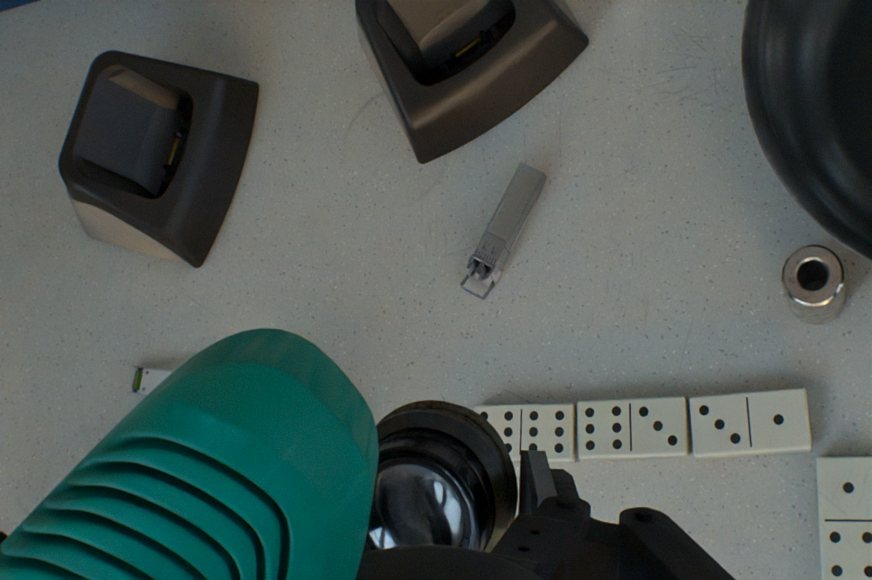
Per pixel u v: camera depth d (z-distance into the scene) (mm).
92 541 108
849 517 423
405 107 515
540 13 501
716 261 475
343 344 535
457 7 518
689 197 486
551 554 220
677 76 502
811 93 468
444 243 527
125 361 583
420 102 514
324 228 555
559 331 495
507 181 522
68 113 641
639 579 250
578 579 255
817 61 472
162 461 106
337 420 110
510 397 496
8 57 671
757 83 448
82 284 606
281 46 593
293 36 591
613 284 490
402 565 165
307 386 110
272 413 107
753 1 455
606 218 499
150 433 108
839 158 458
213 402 106
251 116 584
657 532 245
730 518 448
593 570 253
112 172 562
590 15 526
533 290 504
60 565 108
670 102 500
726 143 486
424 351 518
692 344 470
